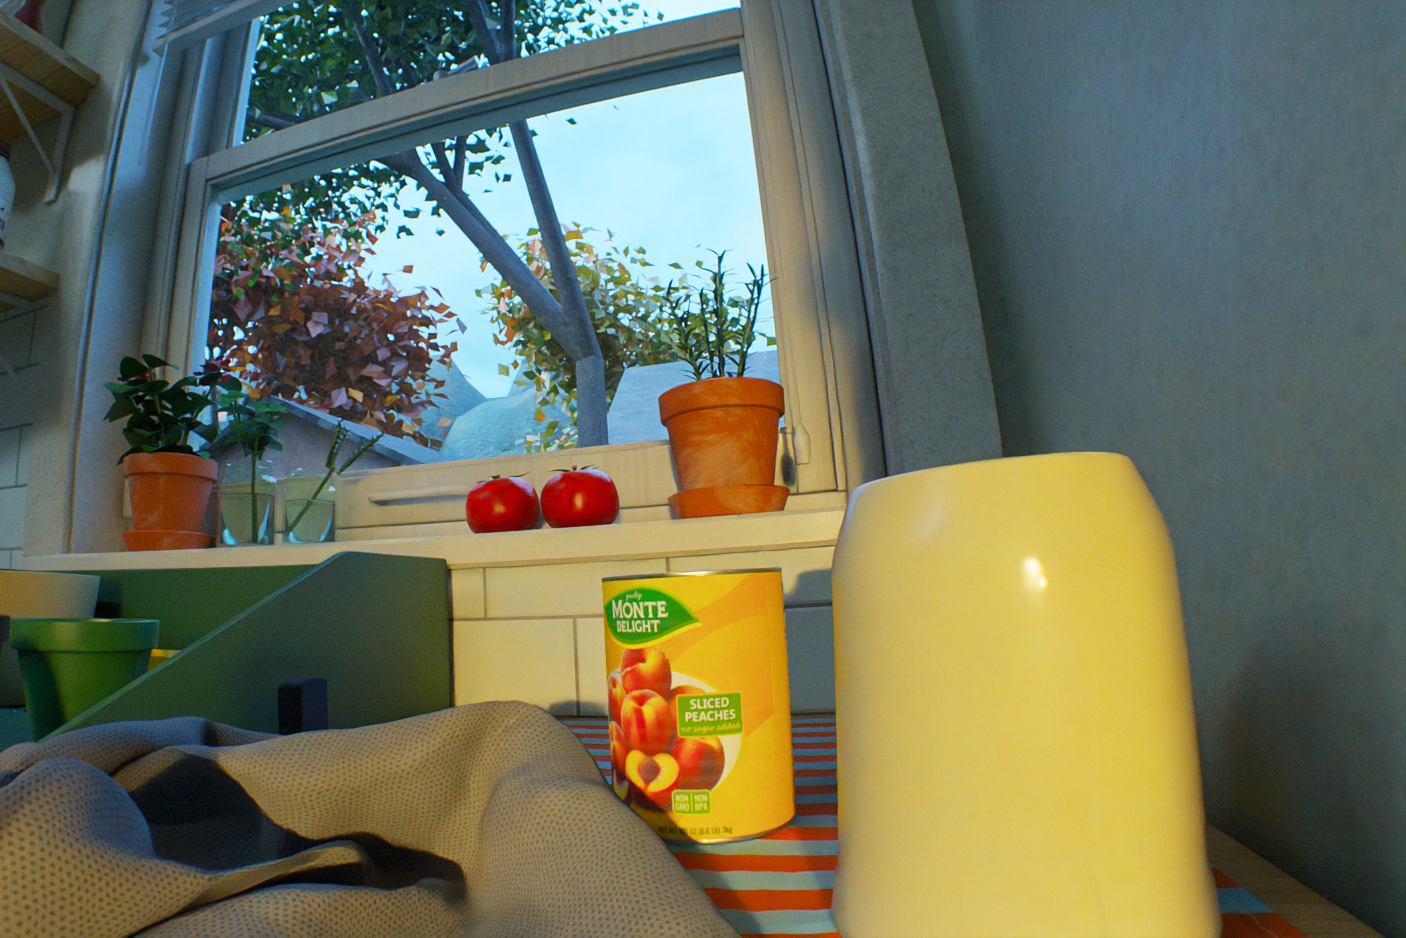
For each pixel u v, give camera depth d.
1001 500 0.163
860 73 0.598
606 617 0.306
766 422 0.586
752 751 0.271
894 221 0.567
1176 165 0.250
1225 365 0.235
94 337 0.855
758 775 0.270
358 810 0.220
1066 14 0.327
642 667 0.283
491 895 0.207
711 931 0.152
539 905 0.181
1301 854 0.194
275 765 0.214
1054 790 0.143
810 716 0.522
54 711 0.371
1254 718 0.224
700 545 0.565
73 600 0.602
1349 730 0.173
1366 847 0.167
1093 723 0.144
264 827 0.222
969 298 0.538
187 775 0.226
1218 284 0.233
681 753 0.270
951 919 0.147
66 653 0.374
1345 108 0.155
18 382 0.871
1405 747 0.153
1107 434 0.363
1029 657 0.151
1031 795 0.144
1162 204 0.268
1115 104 0.294
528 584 0.611
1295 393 0.194
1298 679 0.198
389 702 0.505
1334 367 0.174
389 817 0.225
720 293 0.596
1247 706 0.229
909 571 0.171
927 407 0.536
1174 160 0.251
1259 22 0.182
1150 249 0.286
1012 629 0.153
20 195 0.968
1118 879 0.135
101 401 0.859
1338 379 0.173
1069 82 0.343
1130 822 0.138
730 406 0.576
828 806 0.298
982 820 0.148
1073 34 0.324
